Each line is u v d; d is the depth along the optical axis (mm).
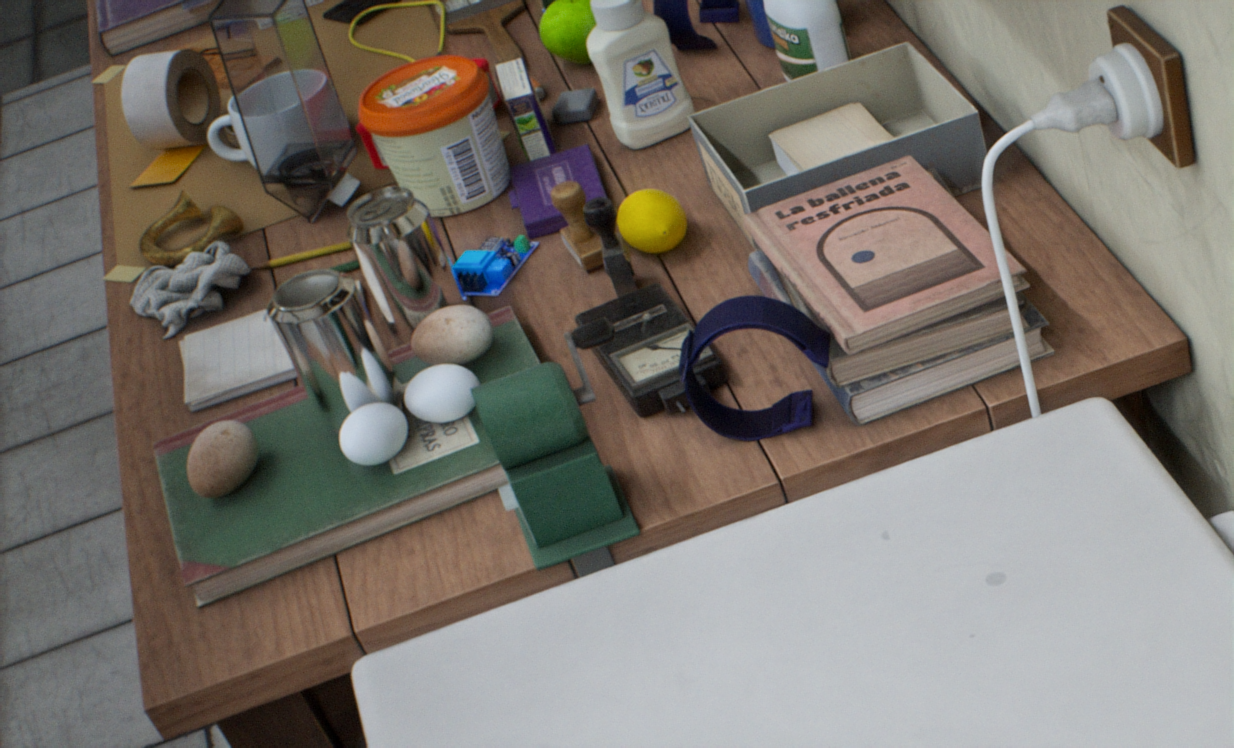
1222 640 1212
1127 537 1290
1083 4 1439
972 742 1182
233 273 1763
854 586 1295
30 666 2755
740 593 1306
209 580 1460
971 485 1350
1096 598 1254
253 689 1417
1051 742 1173
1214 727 1163
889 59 1777
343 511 1481
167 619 1461
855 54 1925
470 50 2068
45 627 2813
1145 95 1319
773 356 1581
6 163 3945
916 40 1927
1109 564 1275
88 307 3453
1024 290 1595
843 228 1562
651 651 1279
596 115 1916
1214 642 1212
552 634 1305
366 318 1497
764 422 1517
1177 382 1604
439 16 2144
